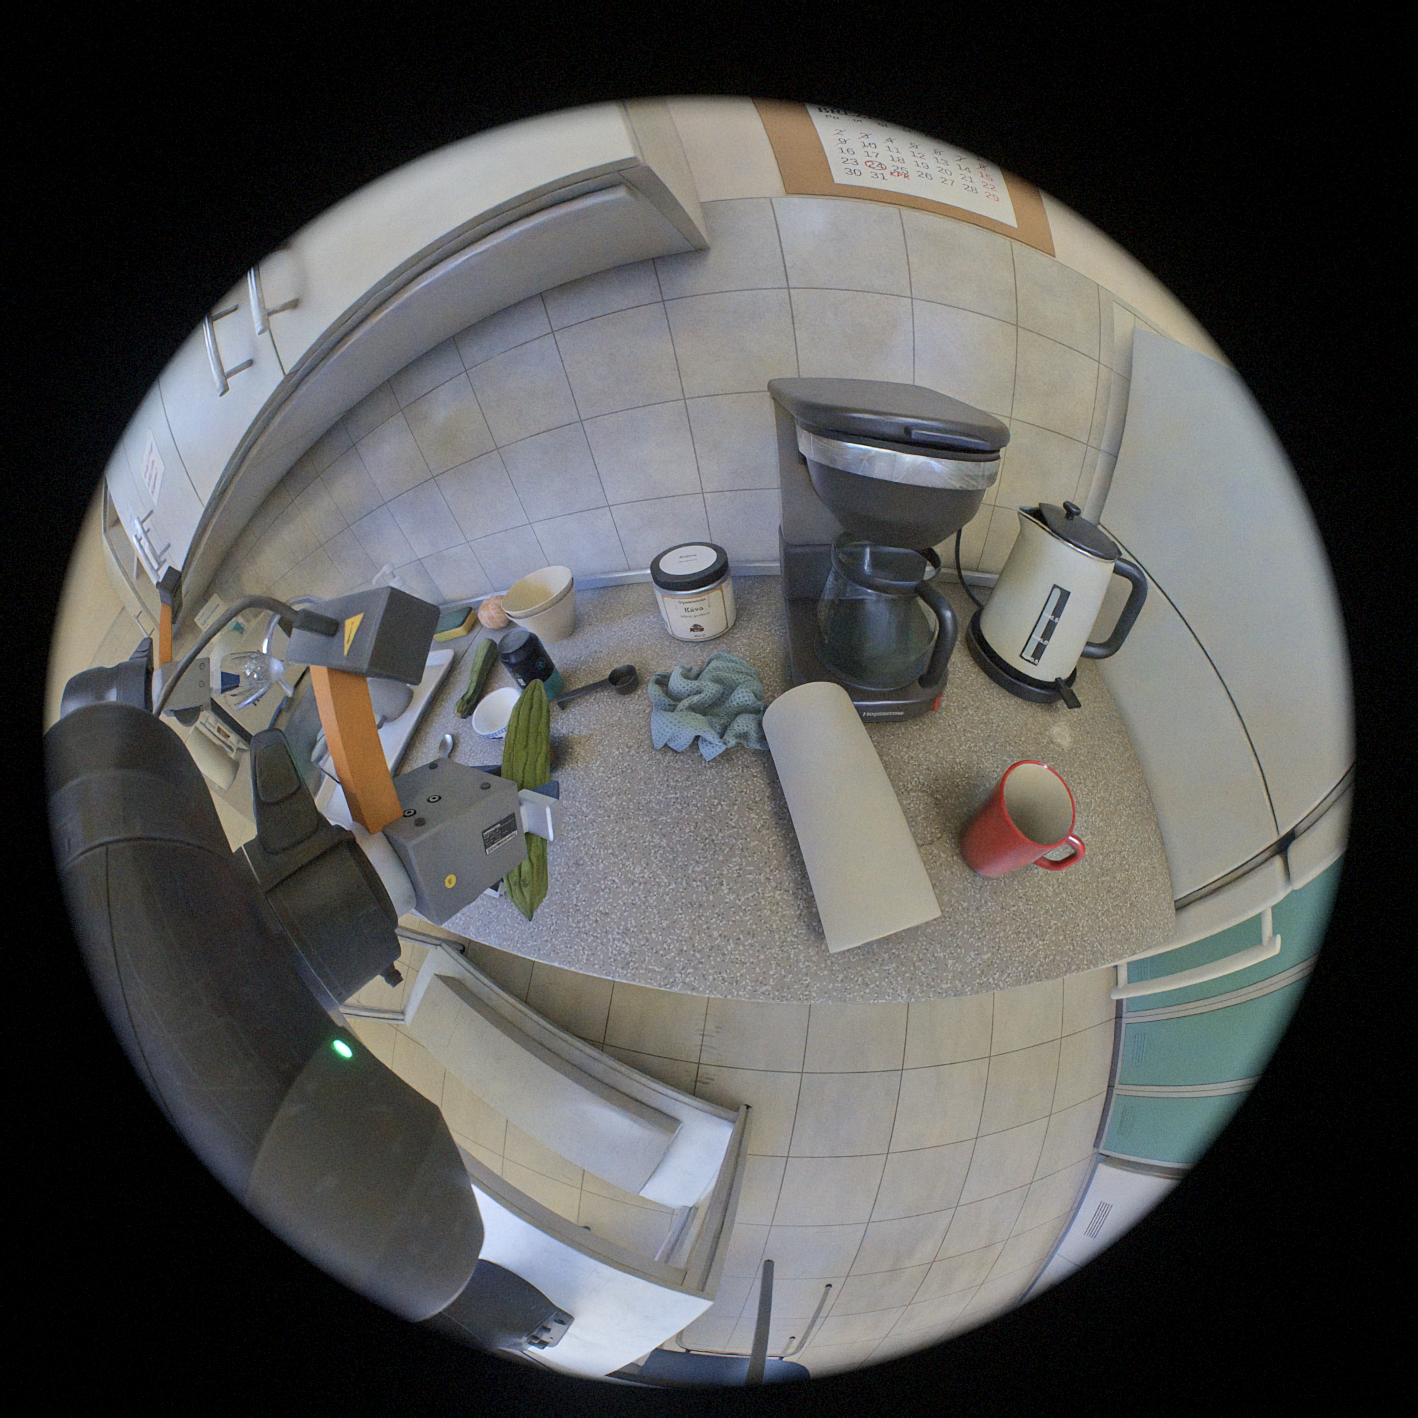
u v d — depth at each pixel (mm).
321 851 109
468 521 570
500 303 230
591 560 640
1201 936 146
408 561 643
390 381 311
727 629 541
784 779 342
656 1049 950
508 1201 188
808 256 192
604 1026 1006
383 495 501
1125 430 195
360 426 366
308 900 96
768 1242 479
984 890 300
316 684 122
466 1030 811
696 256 210
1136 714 332
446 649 630
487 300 202
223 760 620
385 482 478
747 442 439
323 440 363
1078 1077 541
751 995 294
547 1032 886
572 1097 696
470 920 365
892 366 302
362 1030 982
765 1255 440
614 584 665
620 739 470
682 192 83
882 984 277
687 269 228
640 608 613
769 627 539
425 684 616
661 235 148
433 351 289
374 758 144
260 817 96
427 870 155
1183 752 235
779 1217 545
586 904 363
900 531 248
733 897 347
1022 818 308
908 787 375
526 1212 181
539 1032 886
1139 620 304
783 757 344
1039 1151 422
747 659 510
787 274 221
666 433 439
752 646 522
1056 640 332
